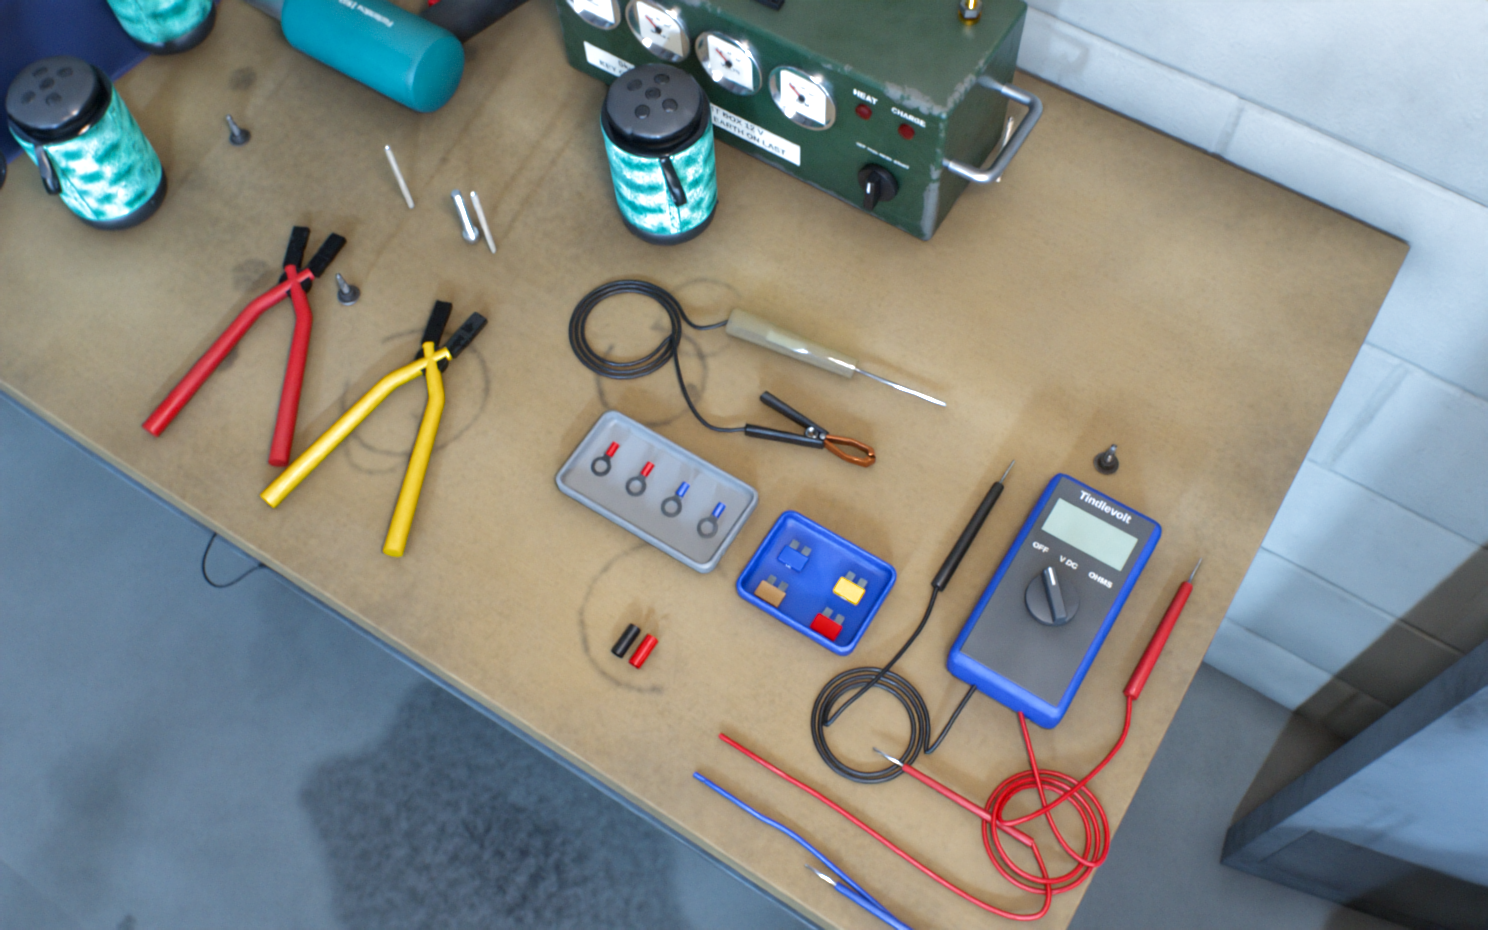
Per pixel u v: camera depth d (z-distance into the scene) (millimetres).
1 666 1861
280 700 1831
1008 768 869
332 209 1077
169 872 1734
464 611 925
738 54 985
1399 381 1175
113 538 1943
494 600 928
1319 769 1398
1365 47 925
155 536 1942
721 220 1064
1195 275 1029
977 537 939
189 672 1852
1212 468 958
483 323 1017
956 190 1037
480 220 1019
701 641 911
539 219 1068
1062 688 853
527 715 892
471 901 1709
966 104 939
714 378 1001
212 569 1918
